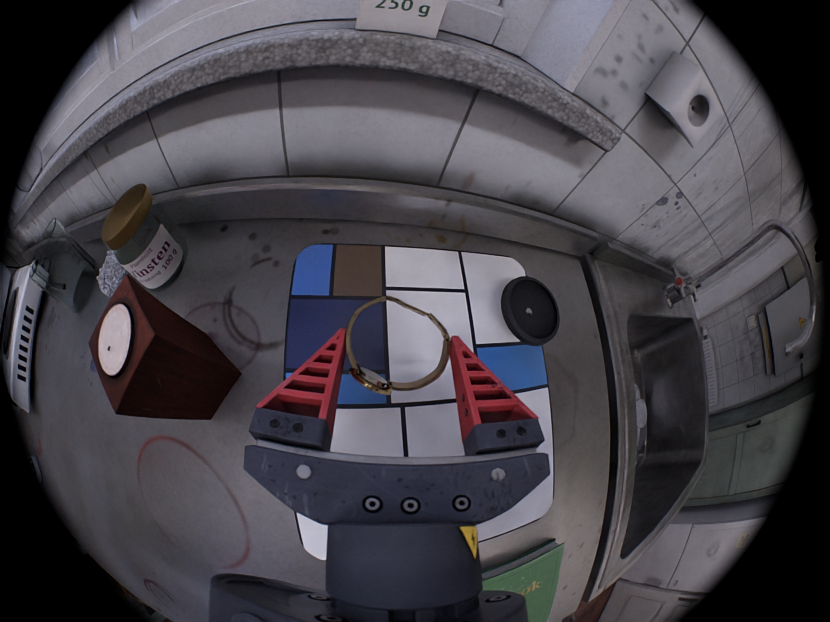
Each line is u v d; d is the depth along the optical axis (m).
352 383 0.193
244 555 0.105
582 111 0.117
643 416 0.524
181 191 0.170
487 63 0.099
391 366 0.204
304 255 0.224
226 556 0.096
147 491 0.091
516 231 0.271
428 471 0.079
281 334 0.197
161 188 0.169
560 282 0.289
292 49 0.080
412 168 0.221
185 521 0.097
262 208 0.216
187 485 0.118
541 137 0.175
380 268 0.235
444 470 0.080
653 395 0.544
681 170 0.147
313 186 0.203
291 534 0.131
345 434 0.176
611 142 0.134
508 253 0.284
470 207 0.238
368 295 0.223
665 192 0.191
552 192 0.240
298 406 0.106
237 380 0.173
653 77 0.068
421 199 0.227
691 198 0.178
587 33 0.067
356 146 0.192
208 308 0.187
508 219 0.252
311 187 0.203
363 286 0.225
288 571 0.110
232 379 0.164
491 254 0.272
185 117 0.109
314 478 0.070
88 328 0.118
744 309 0.509
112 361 0.056
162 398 0.087
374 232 0.254
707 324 0.860
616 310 0.299
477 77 0.110
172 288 0.181
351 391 0.190
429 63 0.103
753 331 0.411
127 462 0.093
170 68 0.055
